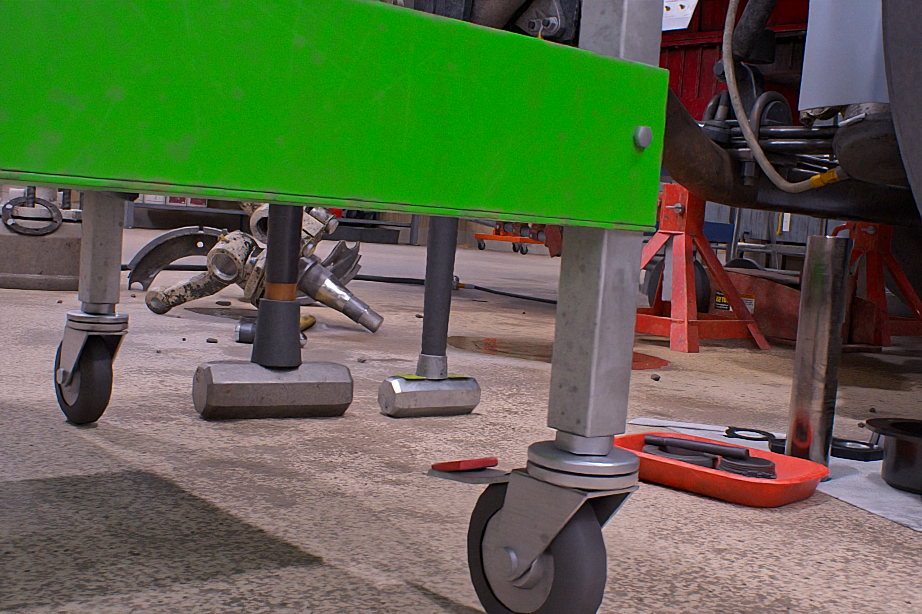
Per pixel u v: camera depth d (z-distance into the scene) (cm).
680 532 91.1
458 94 50.3
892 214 286.0
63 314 215.2
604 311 58.9
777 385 192.8
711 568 81.6
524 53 52.6
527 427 133.7
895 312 422.5
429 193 49.9
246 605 66.6
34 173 38.4
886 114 195.4
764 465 107.9
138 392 136.2
